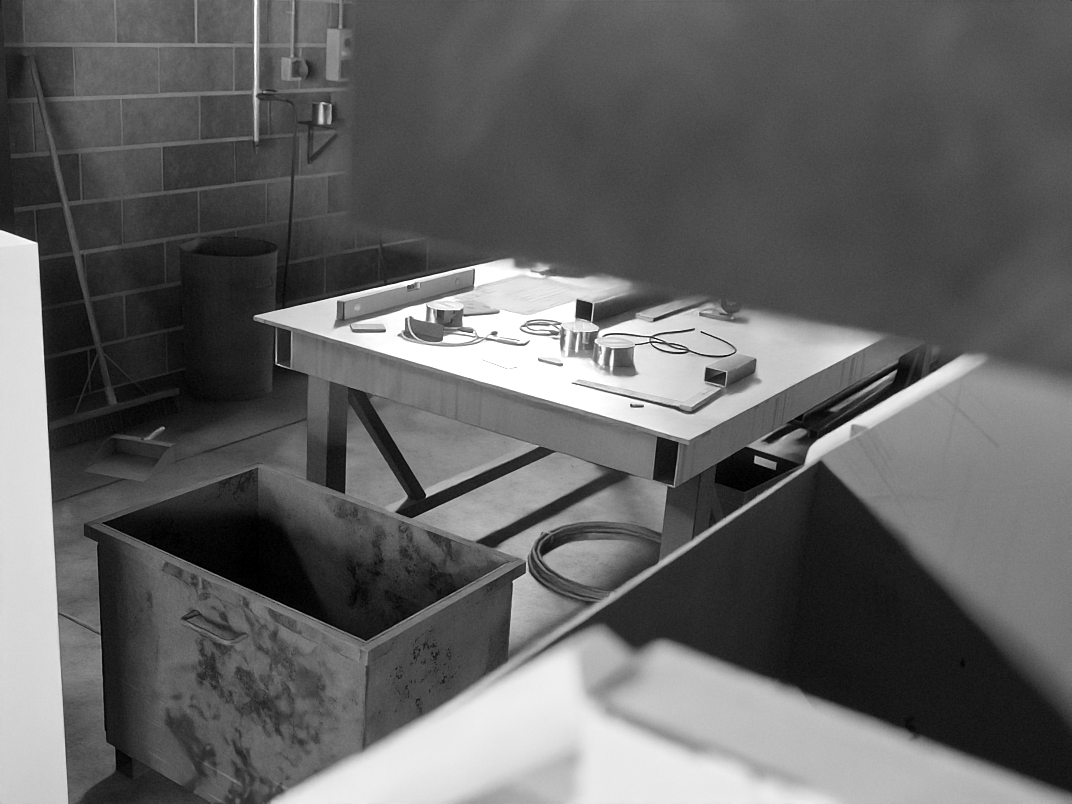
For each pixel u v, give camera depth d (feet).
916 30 1.011
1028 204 0.994
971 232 1.023
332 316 10.848
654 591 4.043
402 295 11.384
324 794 1.915
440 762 1.727
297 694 7.916
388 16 1.297
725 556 4.485
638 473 8.965
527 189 1.251
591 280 1.234
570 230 1.235
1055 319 1.003
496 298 11.871
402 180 1.336
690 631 4.379
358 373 10.314
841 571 5.157
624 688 1.584
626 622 3.922
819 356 10.764
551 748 1.635
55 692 7.417
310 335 10.345
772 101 1.091
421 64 1.288
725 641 4.690
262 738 8.221
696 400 9.220
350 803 1.860
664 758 1.500
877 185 1.057
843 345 11.169
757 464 14.815
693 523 9.263
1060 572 4.650
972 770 1.468
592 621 3.722
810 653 5.325
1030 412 4.582
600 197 1.207
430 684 8.139
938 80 1.010
